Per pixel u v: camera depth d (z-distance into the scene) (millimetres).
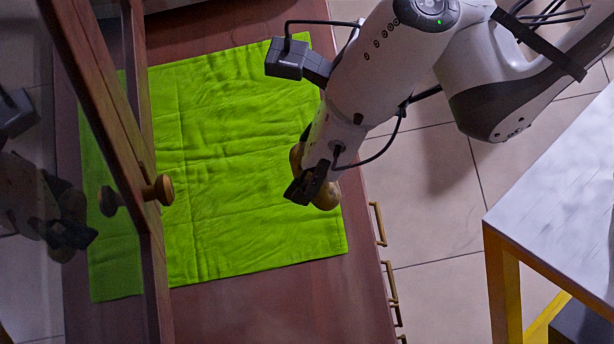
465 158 3007
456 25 1480
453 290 2812
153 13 2123
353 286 1824
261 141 1968
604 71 3136
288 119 1990
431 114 3080
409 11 1463
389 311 1802
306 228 1879
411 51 1473
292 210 1897
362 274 1835
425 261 2855
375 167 3000
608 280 2028
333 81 1561
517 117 1518
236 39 2085
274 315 1801
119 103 1275
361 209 1896
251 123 1988
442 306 2791
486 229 2113
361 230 1876
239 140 1971
